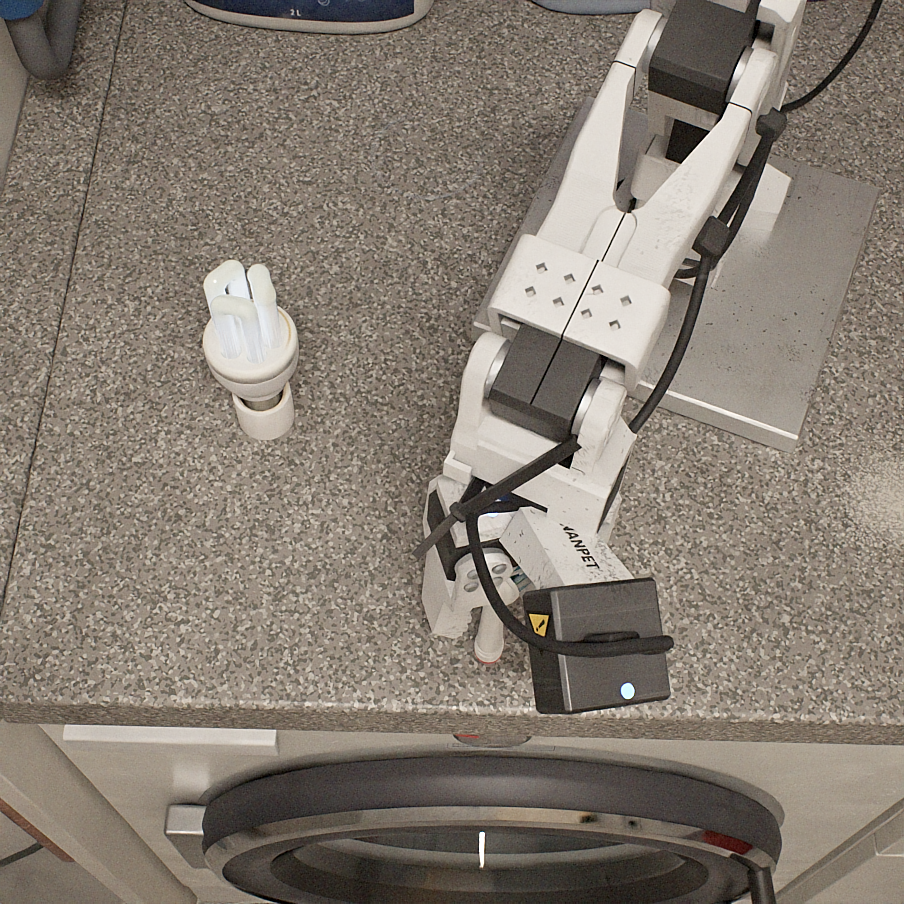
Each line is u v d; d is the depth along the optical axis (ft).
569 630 1.378
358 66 2.549
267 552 2.029
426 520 1.681
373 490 2.086
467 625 1.791
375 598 1.994
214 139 2.449
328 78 2.532
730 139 1.422
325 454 2.118
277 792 2.820
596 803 2.677
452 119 2.484
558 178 2.342
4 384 2.173
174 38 2.578
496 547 1.572
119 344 2.217
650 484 2.100
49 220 2.347
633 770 2.730
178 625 1.967
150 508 2.064
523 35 2.599
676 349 1.521
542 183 2.339
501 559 1.557
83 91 2.504
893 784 2.903
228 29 2.593
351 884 3.623
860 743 2.003
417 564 2.024
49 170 2.404
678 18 1.458
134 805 3.233
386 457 2.117
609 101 1.449
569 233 1.399
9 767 2.528
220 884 4.176
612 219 1.418
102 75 2.525
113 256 2.309
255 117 2.478
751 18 1.446
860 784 2.909
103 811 3.253
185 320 2.244
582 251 1.412
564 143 2.384
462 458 1.481
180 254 2.314
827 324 2.193
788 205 2.320
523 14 2.628
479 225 2.358
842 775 2.844
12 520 2.050
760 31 1.516
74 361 2.198
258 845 2.908
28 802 2.672
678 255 1.411
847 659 1.958
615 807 2.690
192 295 2.270
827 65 2.572
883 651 1.966
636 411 2.168
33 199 2.370
